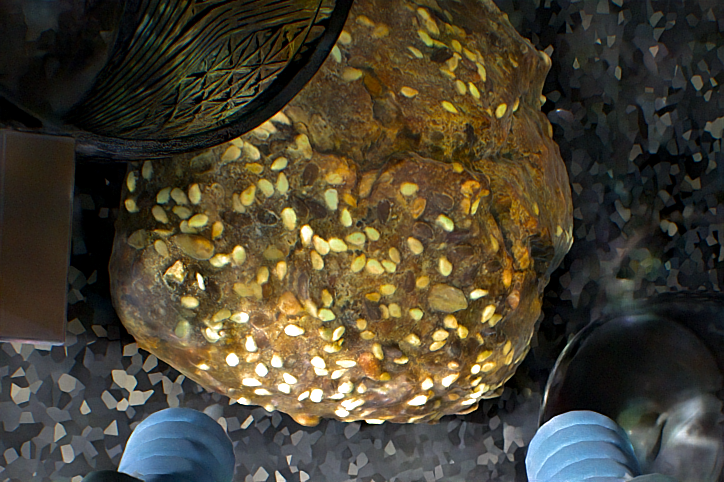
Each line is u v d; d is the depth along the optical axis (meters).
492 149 0.397
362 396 0.400
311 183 0.372
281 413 0.415
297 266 0.374
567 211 0.431
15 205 0.266
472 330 0.400
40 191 0.268
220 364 0.383
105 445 0.393
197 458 0.254
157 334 0.379
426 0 0.399
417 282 0.386
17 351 0.380
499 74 0.404
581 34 0.453
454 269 0.390
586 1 0.453
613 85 0.460
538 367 0.454
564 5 0.449
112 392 0.392
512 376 0.450
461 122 0.387
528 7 0.443
